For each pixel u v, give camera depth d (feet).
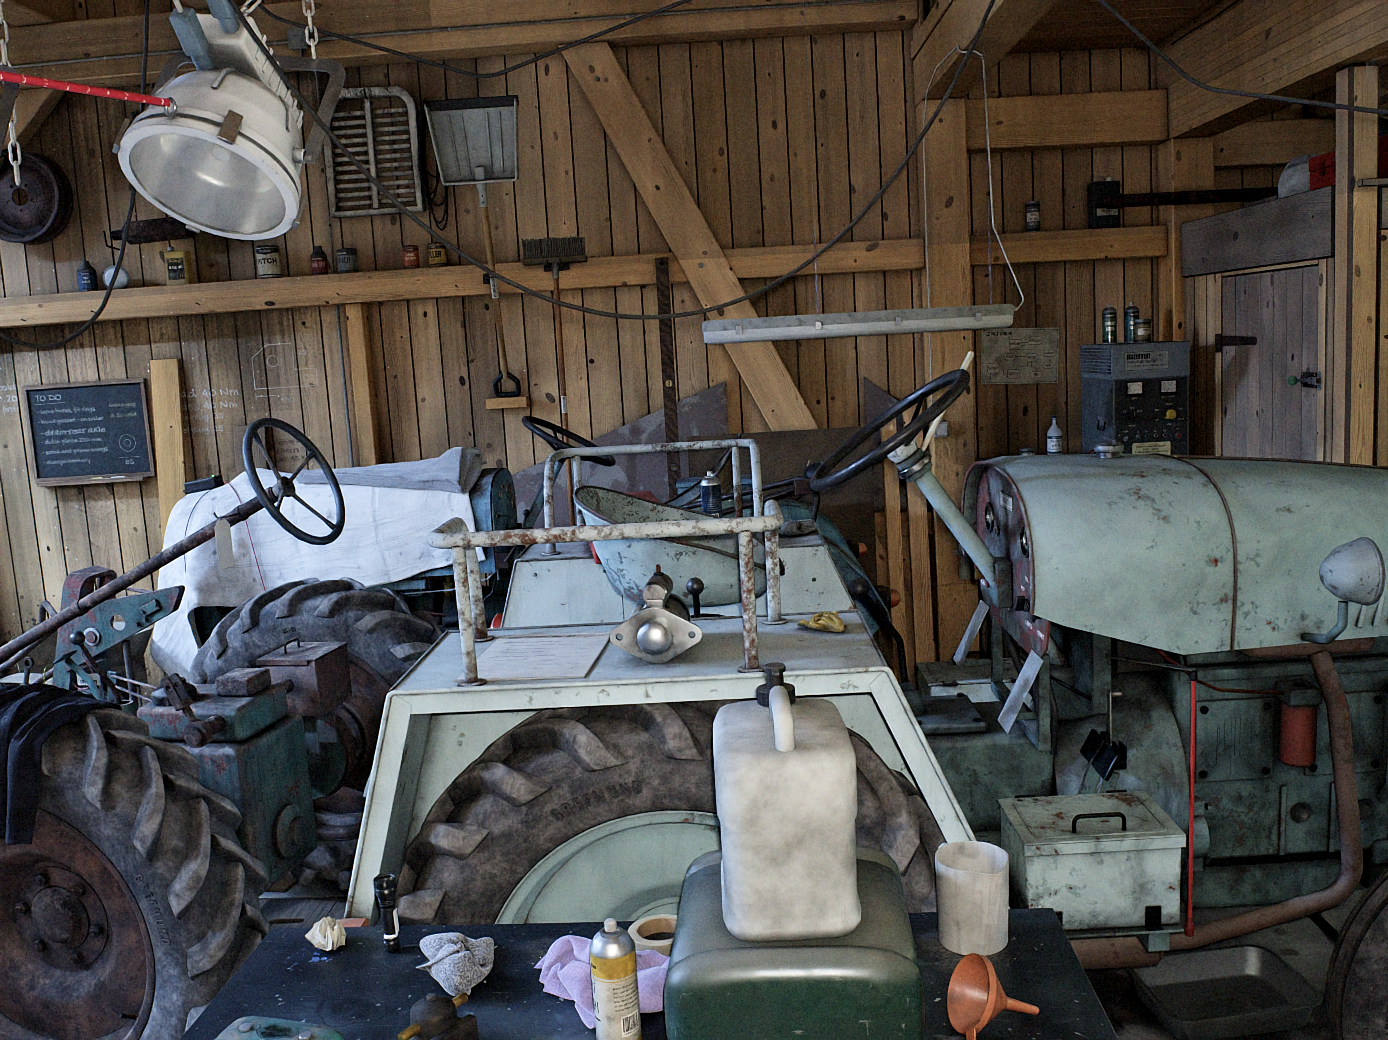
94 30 17.875
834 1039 5.045
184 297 18.674
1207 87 6.929
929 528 19.079
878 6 17.611
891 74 18.387
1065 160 18.529
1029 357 18.983
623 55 18.422
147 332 19.221
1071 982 5.801
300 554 15.304
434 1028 5.395
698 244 18.346
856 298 18.914
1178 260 18.079
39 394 19.385
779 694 5.313
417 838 7.294
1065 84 18.354
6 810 8.251
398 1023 5.785
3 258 19.078
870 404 19.103
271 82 6.546
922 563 18.919
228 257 19.024
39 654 15.925
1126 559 8.355
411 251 18.602
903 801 7.100
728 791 5.063
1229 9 15.494
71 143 18.783
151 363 19.204
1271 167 18.473
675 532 6.774
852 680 6.858
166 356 19.267
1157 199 17.712
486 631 8.079
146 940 8.466
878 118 18.526
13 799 8.135
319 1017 5.870
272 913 12.996
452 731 8.466
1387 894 7.810
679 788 7.034
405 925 7.273
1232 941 11.207
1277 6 14.157
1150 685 9.559
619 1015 5.401
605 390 19.211
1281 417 15.141
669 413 18.609
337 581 13.026
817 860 5.096
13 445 19.541
